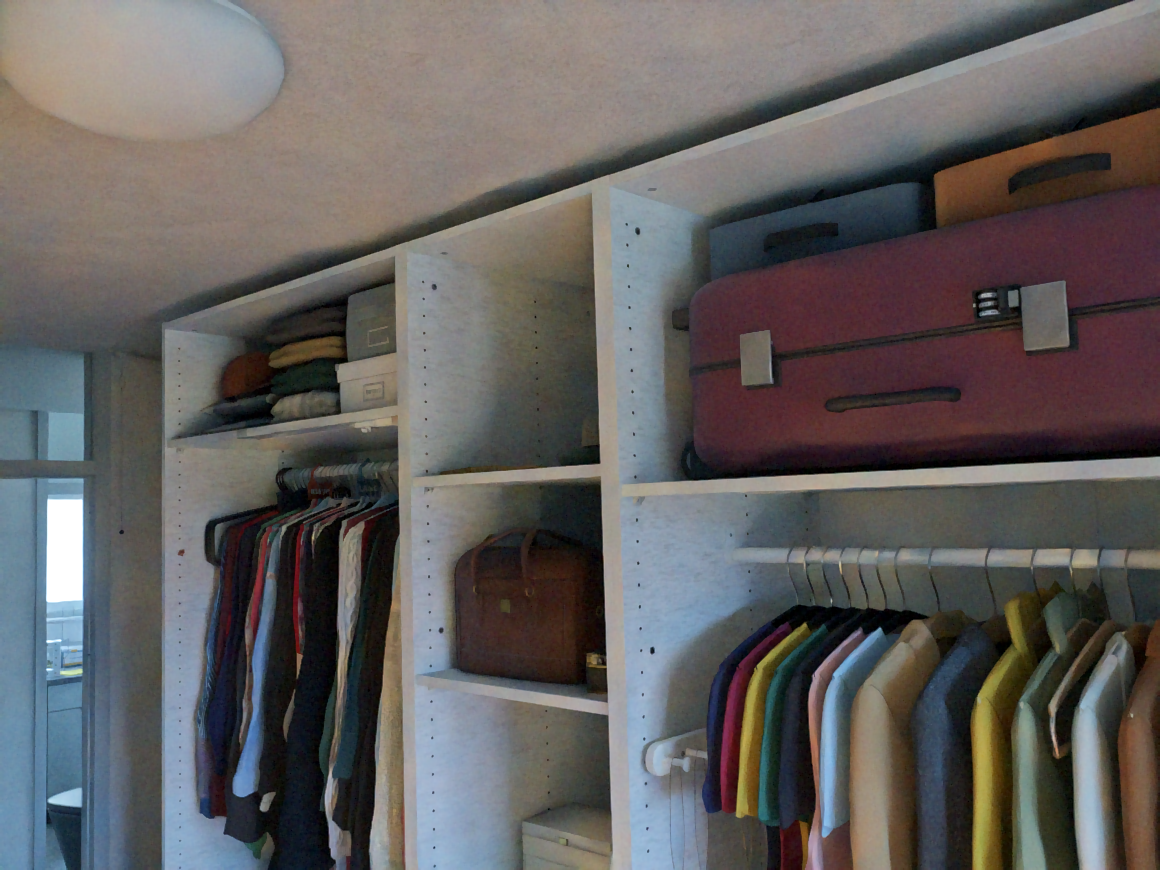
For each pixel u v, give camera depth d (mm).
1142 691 1074
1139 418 1067
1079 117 1291
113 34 1018
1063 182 1216
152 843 3280
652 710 1496
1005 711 1194
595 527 2168
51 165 1558
